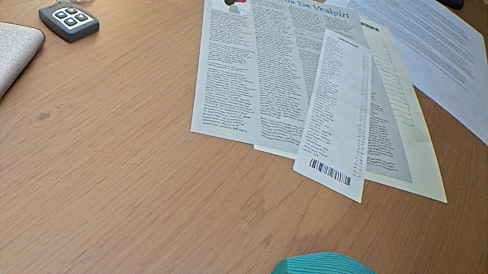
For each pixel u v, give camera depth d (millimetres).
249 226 265
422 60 405
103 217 271
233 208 275
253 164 298
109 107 334
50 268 248
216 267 248
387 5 492
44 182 288
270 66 371
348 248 251
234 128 320
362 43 411
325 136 314
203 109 332
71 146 308
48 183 288
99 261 252
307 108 336
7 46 353
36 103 336
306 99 343
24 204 277
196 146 309
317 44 400
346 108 337
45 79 355
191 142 311
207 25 411
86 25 386
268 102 339
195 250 256
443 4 543
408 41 430
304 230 262
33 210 274
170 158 302
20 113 329
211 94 344
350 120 327
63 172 294
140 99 340
